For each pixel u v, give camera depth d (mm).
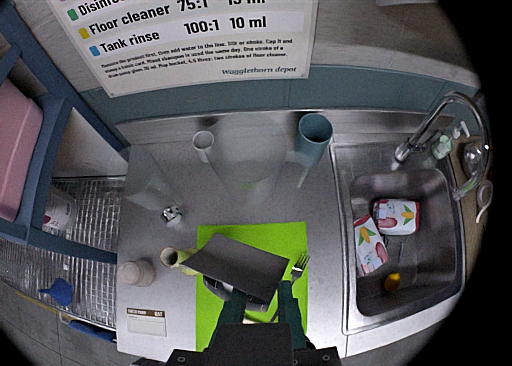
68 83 459
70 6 291
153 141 703
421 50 342
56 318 1292
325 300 474
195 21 358
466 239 440
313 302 478
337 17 332
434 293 398
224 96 551
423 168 552
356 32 352
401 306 417
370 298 619
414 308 399
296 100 553
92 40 372
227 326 90
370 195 717
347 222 540
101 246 790
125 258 583
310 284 498
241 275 198
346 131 630
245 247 236
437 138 581
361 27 339
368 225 667
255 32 377
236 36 387
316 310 468
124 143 745
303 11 326
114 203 814
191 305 516
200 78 487
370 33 346
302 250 533
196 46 409
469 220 461
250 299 221
